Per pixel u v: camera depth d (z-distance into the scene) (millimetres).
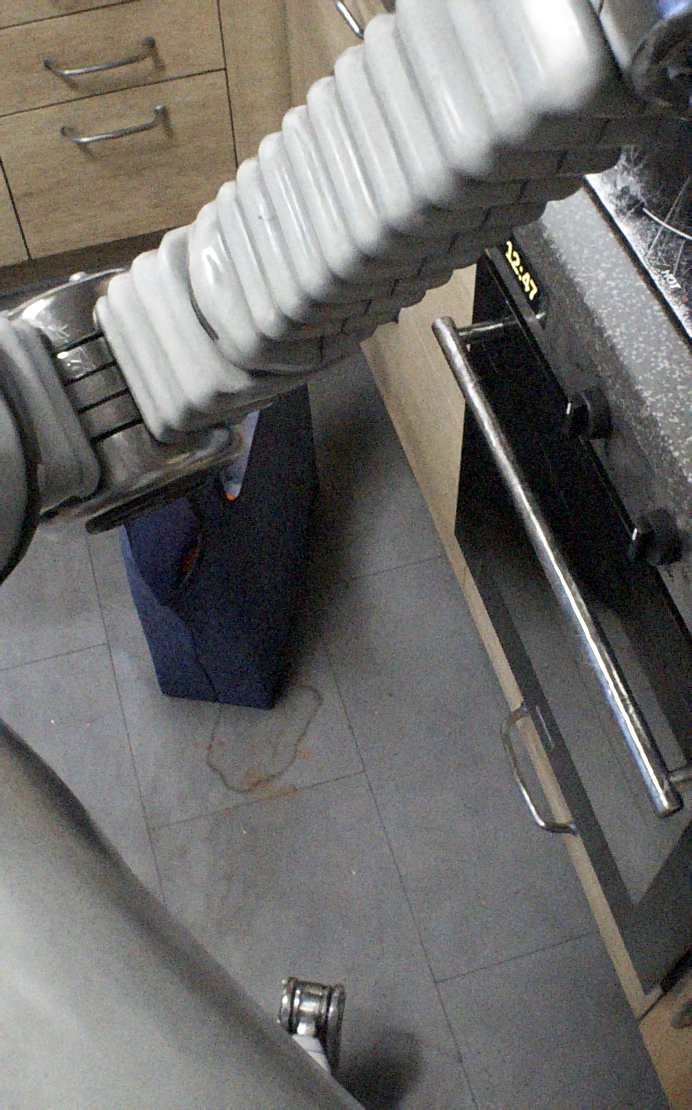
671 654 884
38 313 447
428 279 370
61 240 2008
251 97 1886
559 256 860
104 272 459
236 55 1814
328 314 370
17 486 389
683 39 221
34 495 397
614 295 834
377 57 298
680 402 777
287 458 1605
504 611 1337
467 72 274
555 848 1535
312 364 407
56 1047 124
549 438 1035
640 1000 1255
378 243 323
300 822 1566
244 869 1531
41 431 413
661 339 809
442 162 293
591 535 993
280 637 1675
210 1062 135
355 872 1525
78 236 2012
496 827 1554
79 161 1889
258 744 1631
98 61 1752
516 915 1486
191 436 459
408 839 1548
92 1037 127
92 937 143
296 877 1523
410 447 1710
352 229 325
